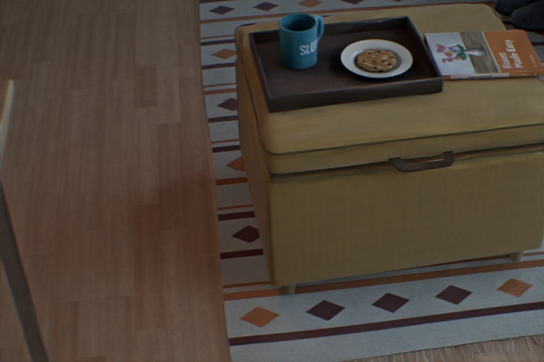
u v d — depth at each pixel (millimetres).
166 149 2613
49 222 2397
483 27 2266
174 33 3049
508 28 3082
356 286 2241
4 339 2110
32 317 1808
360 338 2127
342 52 2117
